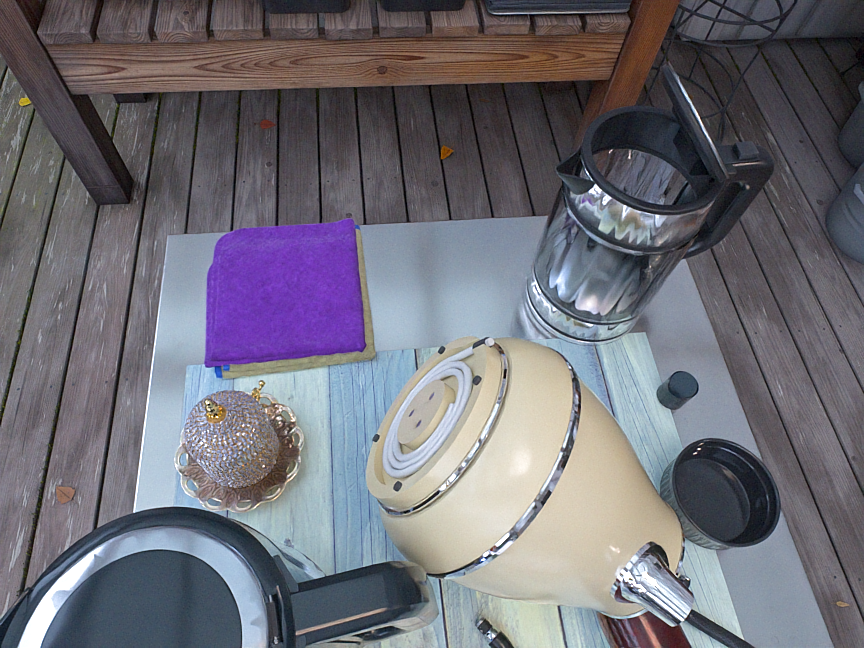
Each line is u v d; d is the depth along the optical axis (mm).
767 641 484
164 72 1365
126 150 1797
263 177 1775
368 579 286
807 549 1338
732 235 1766
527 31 1360
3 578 1222
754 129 1993
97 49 1300
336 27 1299
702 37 2149
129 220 1673
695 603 494
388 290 626
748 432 571
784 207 1832
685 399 556
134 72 1357
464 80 1473
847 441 1469
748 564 512
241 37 1298
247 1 1326
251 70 1385
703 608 492
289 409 541
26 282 1559
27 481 1317
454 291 630
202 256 634
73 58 1312
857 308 1664
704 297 1654
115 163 1618
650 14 1359
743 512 525
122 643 253
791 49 2220
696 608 492
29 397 1410
